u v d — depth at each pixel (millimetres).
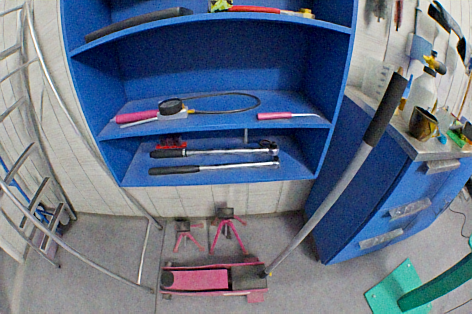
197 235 1102
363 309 681
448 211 1043
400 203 491
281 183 1003
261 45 532
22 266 594
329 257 797
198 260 979
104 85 449
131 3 374
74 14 223
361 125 563
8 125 497
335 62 397
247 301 805
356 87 622
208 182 585
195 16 280
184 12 310
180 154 653
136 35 457
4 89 346
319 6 390
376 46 512
